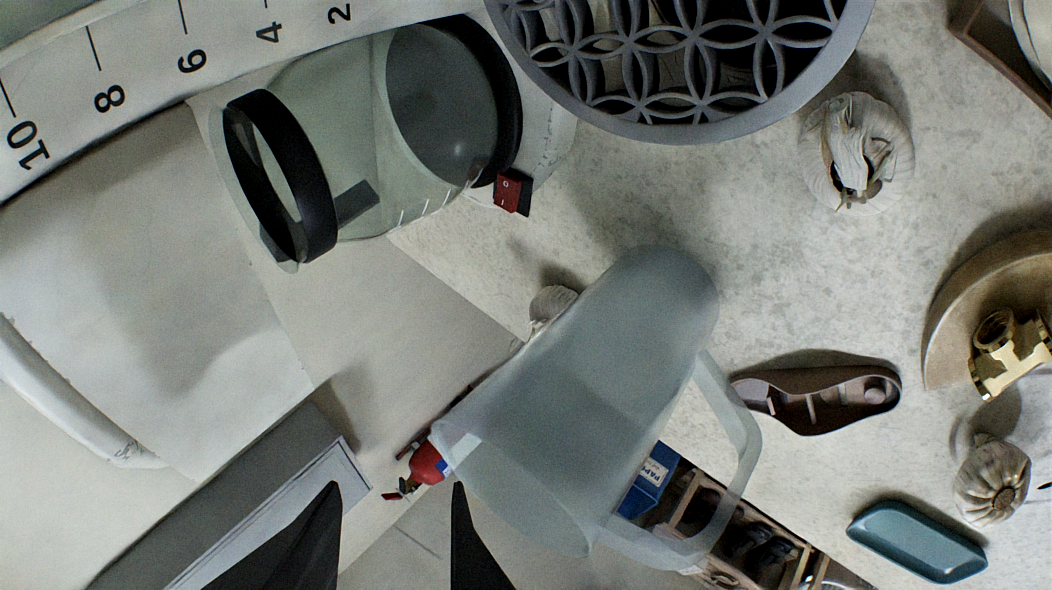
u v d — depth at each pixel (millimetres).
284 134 179
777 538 1482
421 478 1192
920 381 206
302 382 188
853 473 277
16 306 67
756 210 235
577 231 341
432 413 1275
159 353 116
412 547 1608
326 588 117
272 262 492
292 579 99
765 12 136
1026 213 121
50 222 70
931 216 163
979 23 100
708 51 79
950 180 147
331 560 125
